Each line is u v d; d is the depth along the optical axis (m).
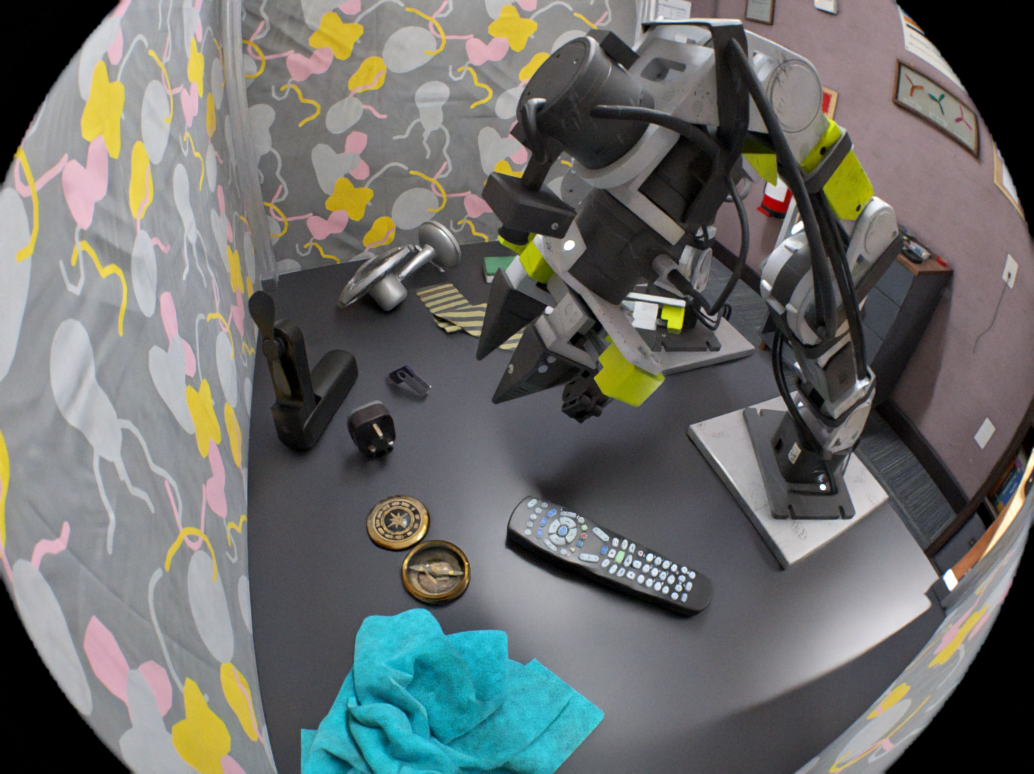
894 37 1.054
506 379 0.294
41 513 0.138
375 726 0.307
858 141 1.560
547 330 0.268
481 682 0.360
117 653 0.163
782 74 0.180
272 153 0.731
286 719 0.332
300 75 0.658
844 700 0.334
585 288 0.264
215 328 0.509
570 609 0.438
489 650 0.386
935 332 1.419
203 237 0.491
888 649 0.366
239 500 0.478
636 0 0.729
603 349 0.277
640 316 0.462
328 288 0.851
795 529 0.486
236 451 0.510
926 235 1.362
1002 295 1.017
